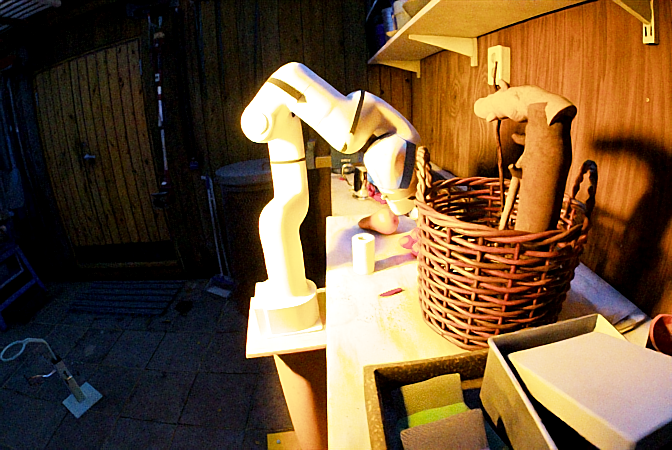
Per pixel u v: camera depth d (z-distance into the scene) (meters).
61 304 2.050
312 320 0.693
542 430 0.193
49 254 2.290
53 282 2.375
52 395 1.217
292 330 0.672
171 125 2.018
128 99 1.927
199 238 2.356
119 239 2.325
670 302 0.391
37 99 1.790
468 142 1.268
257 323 0.712
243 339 1.819
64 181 2.087
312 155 1.573
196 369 1.567
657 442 0.118
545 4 0.558
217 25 1.796
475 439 0.242
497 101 0.406
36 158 1.955
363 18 1.862
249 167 1.804
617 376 0.190
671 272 0.393
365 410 0.359
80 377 1.388
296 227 0.632
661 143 0.397
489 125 1.066
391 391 0.354
